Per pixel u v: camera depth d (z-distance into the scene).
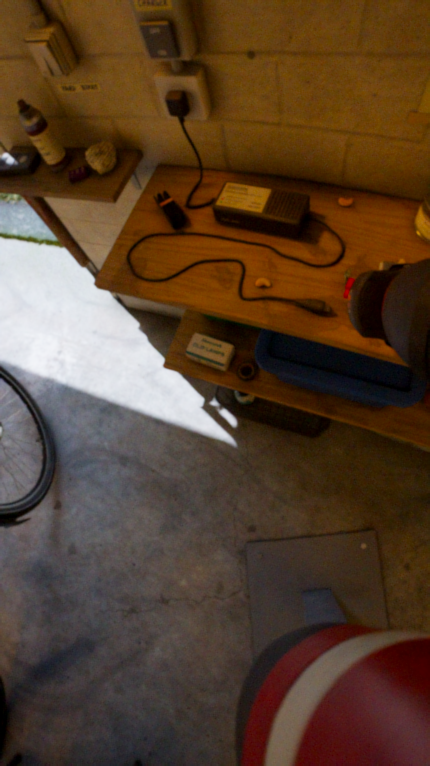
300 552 1.295
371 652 0.111
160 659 1.267
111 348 1.734
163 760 1.158
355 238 0.673
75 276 1.926
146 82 0.642
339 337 0.618
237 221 0.711
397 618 1.170
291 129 0.639
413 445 1.323
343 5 0.447
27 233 2.129
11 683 1.328
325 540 1.292
